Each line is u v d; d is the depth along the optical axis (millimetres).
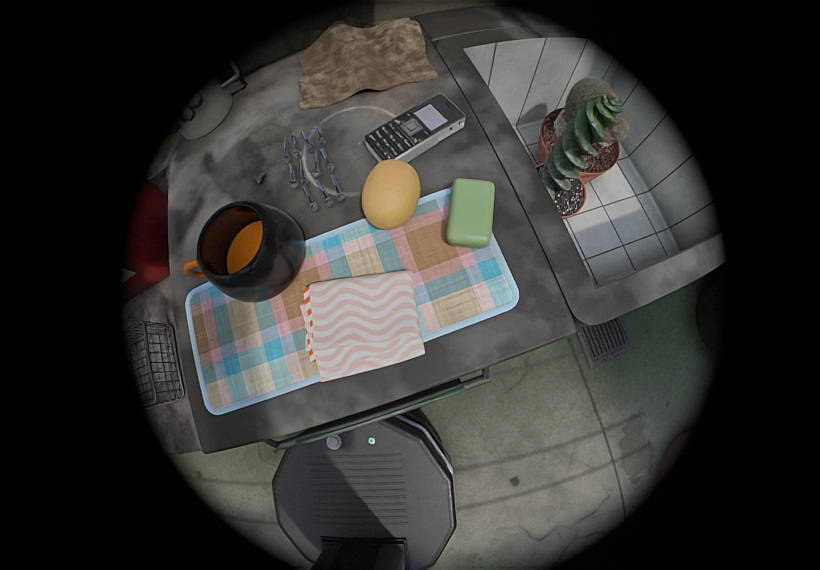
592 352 1041
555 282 299
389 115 351
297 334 295
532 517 932
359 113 354
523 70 445
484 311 291
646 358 1024
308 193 327
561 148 371
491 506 949
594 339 1047
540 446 984
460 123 329
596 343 1044
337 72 363
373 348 282
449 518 729
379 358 284
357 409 282
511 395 1027
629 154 569
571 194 472
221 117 362
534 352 1053
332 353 283
